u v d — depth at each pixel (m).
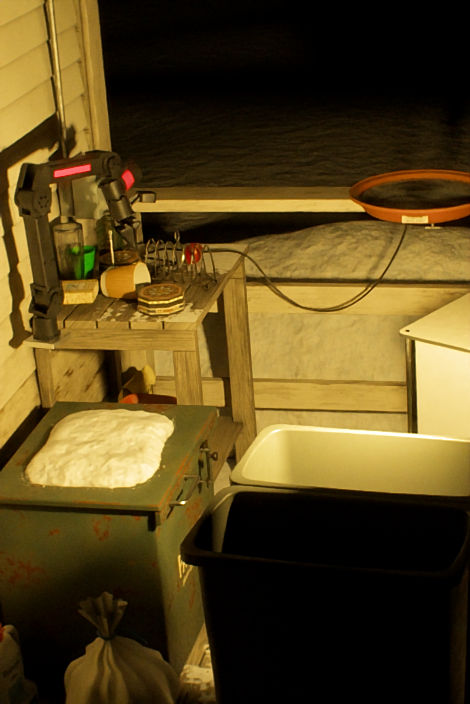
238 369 4.784
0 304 4.018
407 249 5.079
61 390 4.489
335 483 3.219
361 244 5.124
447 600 2.659
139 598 3.689
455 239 5.091
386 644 2.707
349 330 5.011
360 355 4.993
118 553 3.653
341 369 5.004
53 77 4.373
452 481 3.134
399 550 2.906
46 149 4.311
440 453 3.121
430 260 5.031
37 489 3.678
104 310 4.232
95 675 3.520
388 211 4.185
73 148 4.544
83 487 3.673
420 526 2.872
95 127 4.670
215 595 2.781
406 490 3.177
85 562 3.683
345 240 5.168
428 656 2.696
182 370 4.176
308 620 2.733
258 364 5.077
